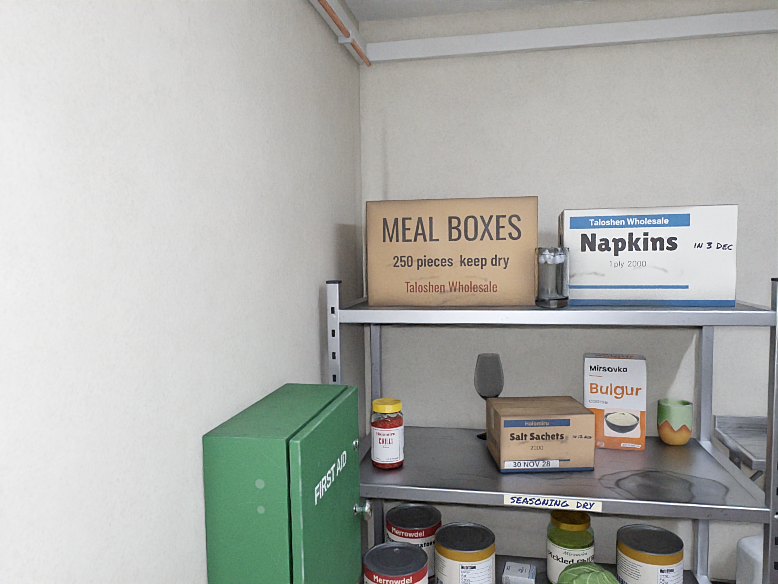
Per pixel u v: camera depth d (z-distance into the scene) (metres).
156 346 0.704
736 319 1.142
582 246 1.272
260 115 1.006
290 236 1.147
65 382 0.558
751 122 1.518
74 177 0.570
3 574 0.488
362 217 1.730
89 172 0.590
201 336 0.809
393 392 1.752
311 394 1.026
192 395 0.785
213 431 0.822
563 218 1.277
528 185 1.634
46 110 0.535
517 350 1.674
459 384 1.713
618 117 1.577
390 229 1.332
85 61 0.585
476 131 1.650
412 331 1.727
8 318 0.494
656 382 1.609
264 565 0.802
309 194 1.260
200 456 0.805
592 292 1.274
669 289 1.236
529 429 1.356
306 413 0.906
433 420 1.735
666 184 1.567
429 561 1.583
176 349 0.747
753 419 1.555
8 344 0.494
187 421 0.772
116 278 0.631
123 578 0.642
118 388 0.634
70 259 0.564
